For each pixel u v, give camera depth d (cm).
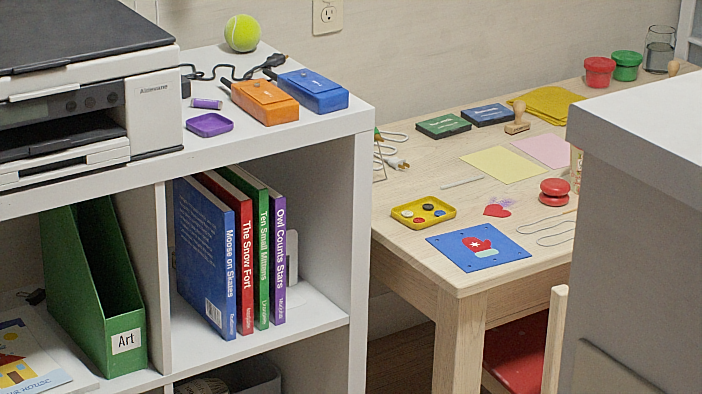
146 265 208.5
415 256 221.2
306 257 239.4
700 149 64.0
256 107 209.1
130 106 191.1
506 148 261.0
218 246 217.0
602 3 298.1
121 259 213.6
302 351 249.4
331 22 257.7
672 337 67.7
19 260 240.2
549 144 262.8
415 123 267.4
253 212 217.5
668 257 66.6
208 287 224.3
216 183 219.1
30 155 185.3
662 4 309.2
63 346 218.4
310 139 210.8
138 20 197.3
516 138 265.4
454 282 213.8
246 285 220.4
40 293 232.2
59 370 211.6
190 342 222.4
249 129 206.7
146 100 192.2
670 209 65.7
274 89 213.0
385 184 245.4
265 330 226.2
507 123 272.0
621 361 71.4
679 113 68.0
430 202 238.6
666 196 65.7
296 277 239.5
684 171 63.3
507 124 267.3
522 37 288.4
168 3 236.8
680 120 67.1
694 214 64.4
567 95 283.1
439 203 237.5
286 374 257.4
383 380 283.9
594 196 70.2
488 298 222.8
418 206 237.2
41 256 242.4
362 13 261.7
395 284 235.8
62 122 193.8
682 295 66.4
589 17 297.5
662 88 71.0
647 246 67.7
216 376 268.3
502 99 283.5
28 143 187.0
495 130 268.7
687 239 65.2
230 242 215.0
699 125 66.6
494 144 262.5
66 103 185.2
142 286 212.0
